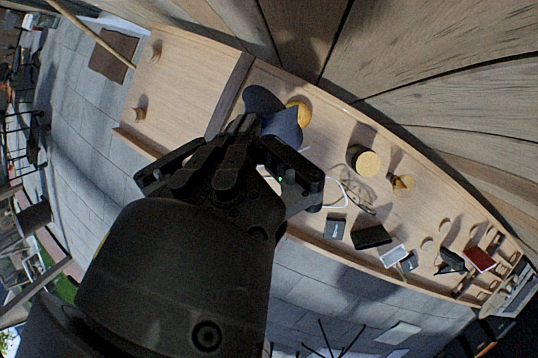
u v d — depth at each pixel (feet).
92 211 5.388
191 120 1.799
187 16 1.416
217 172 0.315
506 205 1.290
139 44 3.862
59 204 5.725
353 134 1.716
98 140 4.637
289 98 1.686
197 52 1.630
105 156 4.742
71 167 5.049
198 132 1.823
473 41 0.317
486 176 1.156
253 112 0.597
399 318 5.393
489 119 0.565
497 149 0.694
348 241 1.980
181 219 0.180
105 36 3.770
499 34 0.222
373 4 0.454
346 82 1.433
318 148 1.773
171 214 0.180
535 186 0.559
